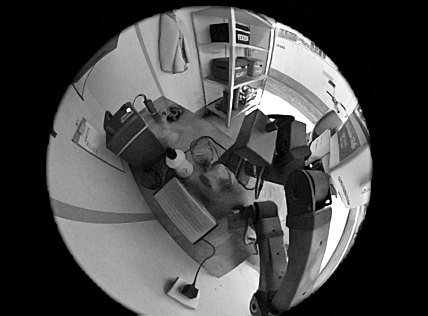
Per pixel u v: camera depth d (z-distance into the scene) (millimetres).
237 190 393
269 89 1847
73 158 95
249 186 394
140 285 65
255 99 1428
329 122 625
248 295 177
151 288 76
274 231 176
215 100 1438
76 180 92
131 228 205
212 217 333
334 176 269
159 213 380
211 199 389
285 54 1015
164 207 321
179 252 292
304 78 1263
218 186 405
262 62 731
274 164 169
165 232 344
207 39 464
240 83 837
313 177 81
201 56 666
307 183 81
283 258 113
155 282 101
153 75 577
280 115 91
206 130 507
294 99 1727
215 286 198
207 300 110
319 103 1429
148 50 316
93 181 163
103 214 139
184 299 82
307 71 949
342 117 789
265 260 127
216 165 436
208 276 246
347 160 154
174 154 293
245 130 119
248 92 1257
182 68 595
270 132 118
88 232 63
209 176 422
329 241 510
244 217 334
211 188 404
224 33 299
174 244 318
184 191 338
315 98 1450
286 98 1714
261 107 1549
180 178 428
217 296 141
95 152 217
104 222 126
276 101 1637
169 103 638
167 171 436
